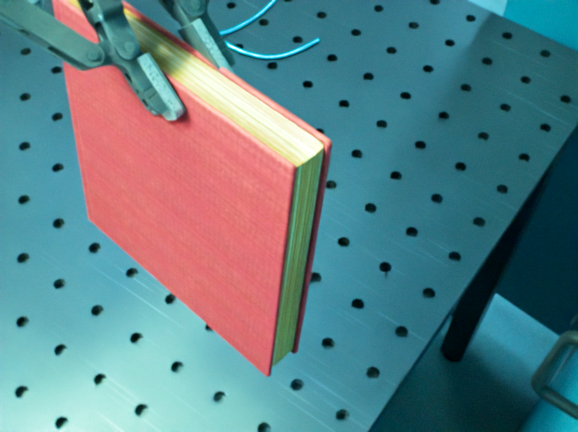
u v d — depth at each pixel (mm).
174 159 486
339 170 901
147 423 751
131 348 790
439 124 935
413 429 1601
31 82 969
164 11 1031
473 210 873
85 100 528
